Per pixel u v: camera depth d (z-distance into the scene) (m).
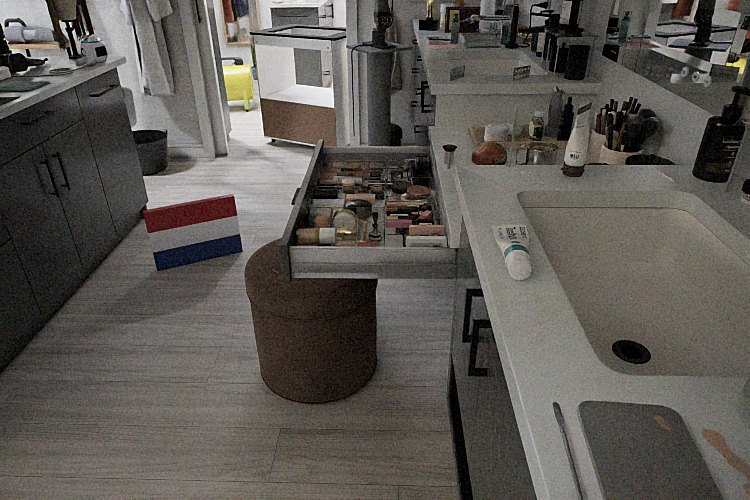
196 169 3.633
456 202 1.333
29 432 1.677
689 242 1.004
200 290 2.355
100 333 2.102
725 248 0.899
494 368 0.790
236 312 2.211
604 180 1.051
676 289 1.013
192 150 3.801
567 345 0.624
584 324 0.941
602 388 0.564
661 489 0.455
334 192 1.593
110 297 2.318
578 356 0.608
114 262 2.575
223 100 3.982
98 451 1.610
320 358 1.643
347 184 1.665
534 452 0.499
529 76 1.868
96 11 3.374
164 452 1.603
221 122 3.744
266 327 1.642
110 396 1.806
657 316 0.954
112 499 1.469
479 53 2.335
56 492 1.490
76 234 2.267
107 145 2.511
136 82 3.587
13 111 1.848
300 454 1.590
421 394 1.795
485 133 1.695
